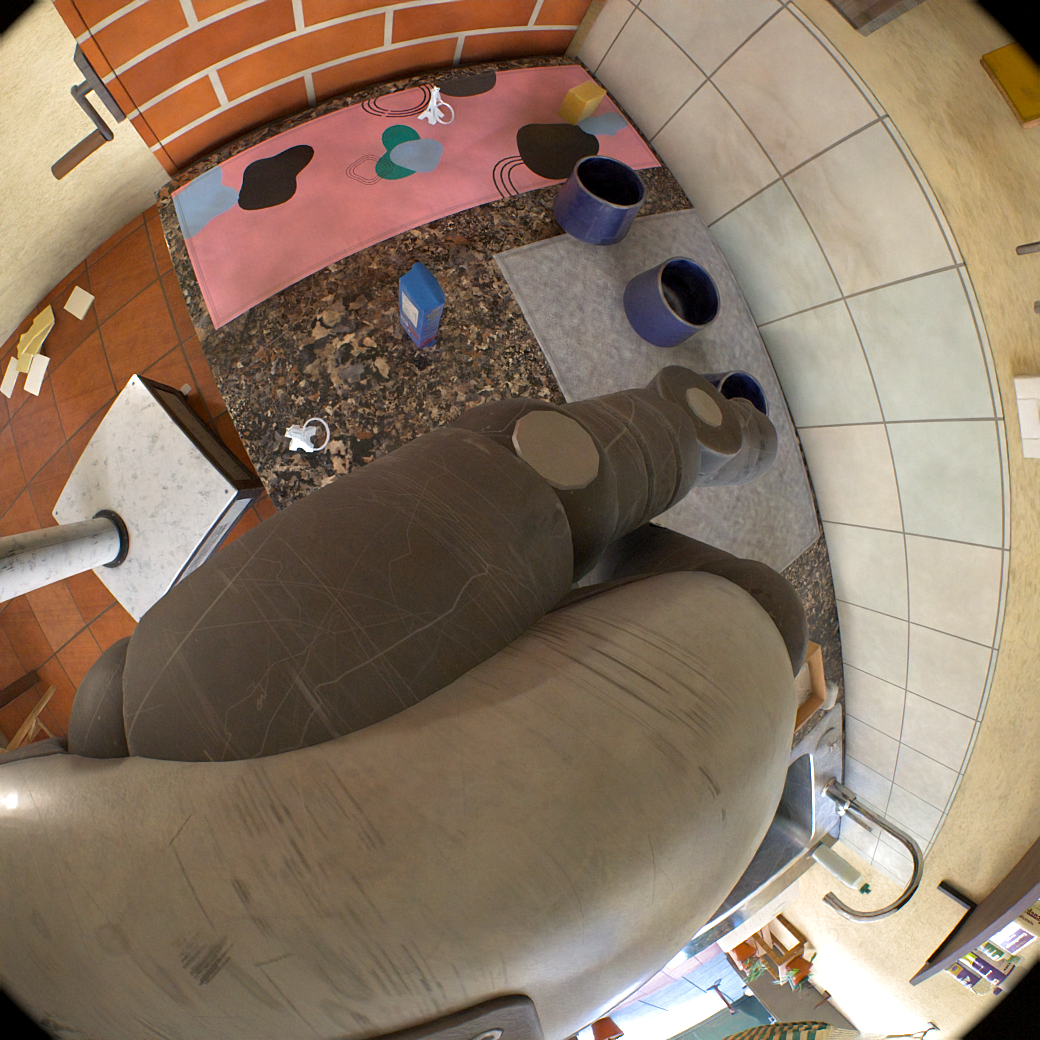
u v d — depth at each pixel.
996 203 0.112
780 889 0.701
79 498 0.778
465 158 0.374
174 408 0.915
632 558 0.073
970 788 0.306
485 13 0.277
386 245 0.370
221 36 0.160
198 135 0.275
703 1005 2.664
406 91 0.344
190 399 1.095
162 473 0.844
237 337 0.346
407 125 0.353
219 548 1.164
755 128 0.282
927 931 0.329
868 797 0.587
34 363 0.868
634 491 0.063
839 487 0.473
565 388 0.420
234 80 0.229
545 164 0.394
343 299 0.367
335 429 0.379
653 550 0.070
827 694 0.557
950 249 0.182
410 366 0.390
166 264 1.006
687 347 0.449
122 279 0.961
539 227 0.403
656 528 0.081
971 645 0.307
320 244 0.353
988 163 0.093
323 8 0.190
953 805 0.341
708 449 0.073
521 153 0.386
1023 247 0.096
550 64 0.377
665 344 0.415
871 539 0.448
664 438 0.068
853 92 0.159
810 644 0.475
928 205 0.177
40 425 0.924
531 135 0.386
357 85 0.339
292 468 0.373
